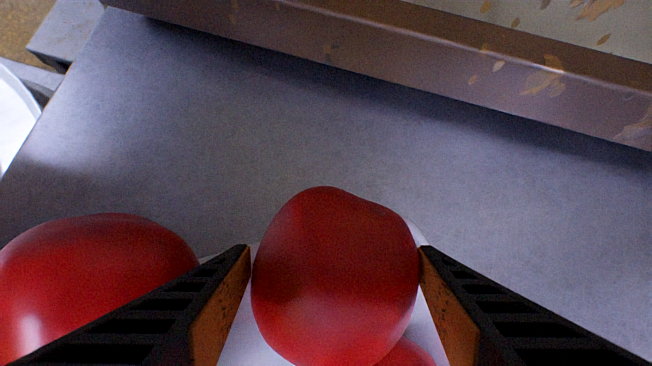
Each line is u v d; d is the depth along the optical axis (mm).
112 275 112
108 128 241
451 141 246
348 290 113
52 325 103
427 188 235
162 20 249
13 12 1437
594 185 239
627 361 71
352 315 114
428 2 201
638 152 247
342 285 112
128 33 265
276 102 251
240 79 256
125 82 253
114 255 114
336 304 112
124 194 228
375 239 123
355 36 212
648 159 246
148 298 96
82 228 119
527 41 199
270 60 262
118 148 237
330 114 249
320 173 236
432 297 118
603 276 220
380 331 118
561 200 235
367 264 116
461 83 222
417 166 239
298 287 113
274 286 119
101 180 230
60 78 595
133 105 247
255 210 227
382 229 129
